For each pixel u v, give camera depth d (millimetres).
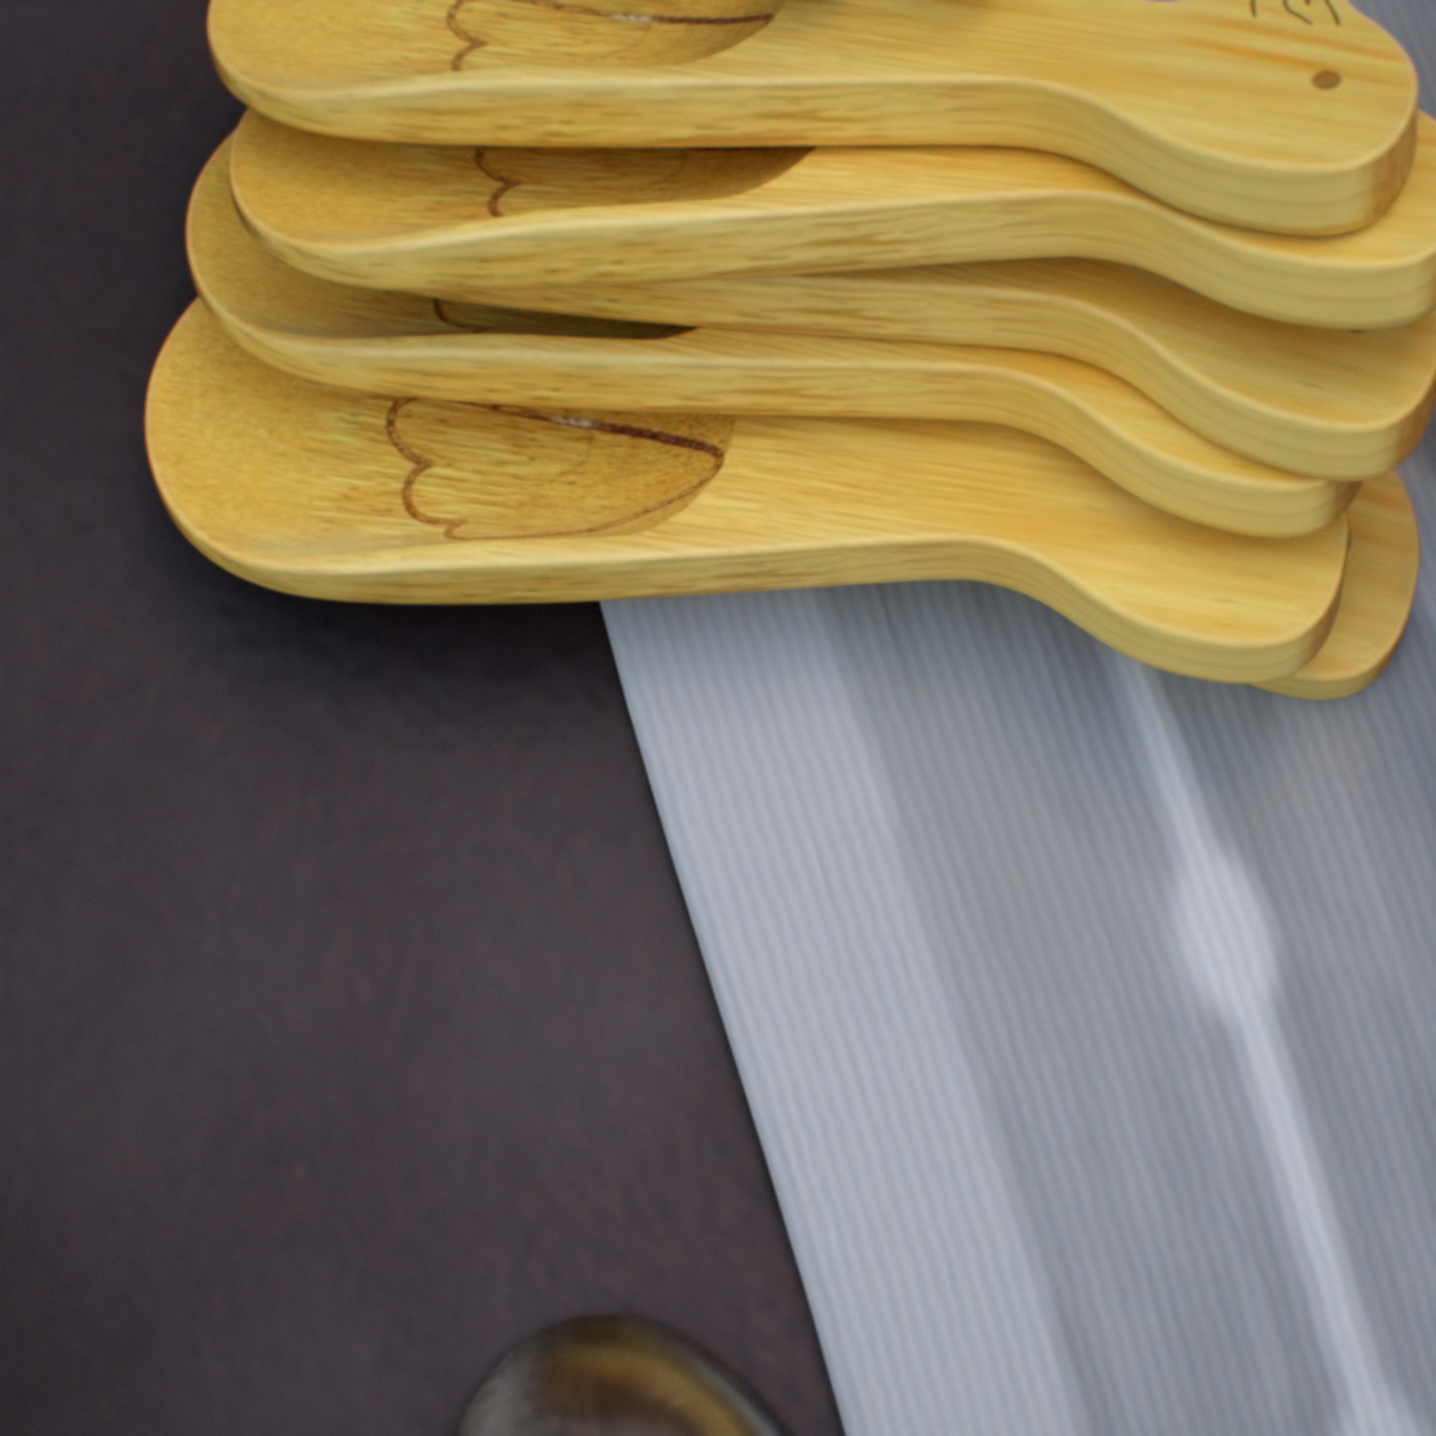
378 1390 364
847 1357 361
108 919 379
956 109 349
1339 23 348
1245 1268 362
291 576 372
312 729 384
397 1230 369
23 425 396
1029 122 348
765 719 380
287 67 370
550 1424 356
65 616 389
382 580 370
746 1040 371
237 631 387
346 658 386
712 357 364
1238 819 374
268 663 386
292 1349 366
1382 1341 359
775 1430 359
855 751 379
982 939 372
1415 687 377
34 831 383
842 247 351
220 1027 376
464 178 369
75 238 401
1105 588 361
